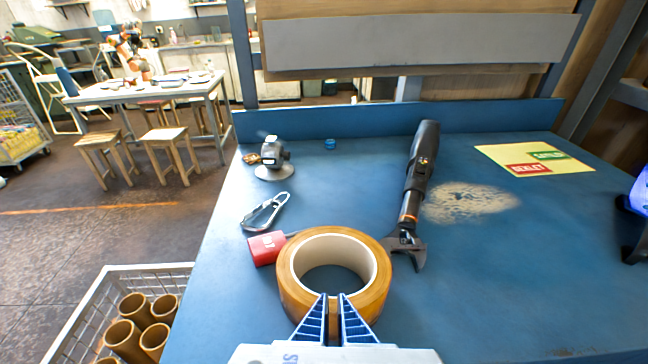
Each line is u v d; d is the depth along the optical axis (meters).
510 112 0.546
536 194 0.391
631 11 0.420
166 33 4.044
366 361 0.093
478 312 0.249
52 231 1.985
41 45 3.748
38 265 1.711
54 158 3.059
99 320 1.380
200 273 0.304
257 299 0.274
